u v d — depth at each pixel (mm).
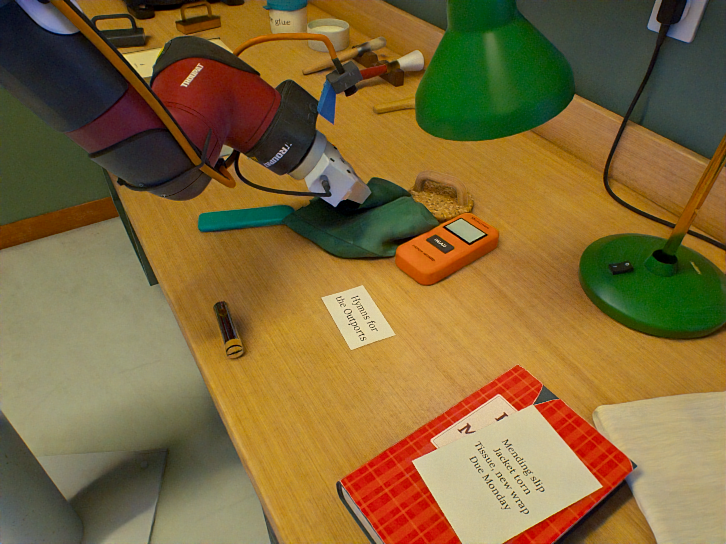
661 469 492
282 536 457
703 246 753
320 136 665
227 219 768
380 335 622
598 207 820
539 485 456
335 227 743
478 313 651
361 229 717
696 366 595
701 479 485
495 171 893
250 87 600
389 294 674
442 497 448
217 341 614
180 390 1660
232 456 1499
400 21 1229
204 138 530
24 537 1145
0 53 393
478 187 857
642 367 593
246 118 601
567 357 603
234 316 643
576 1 866
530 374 544
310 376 579
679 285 644
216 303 619
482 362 596
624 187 862
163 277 693
